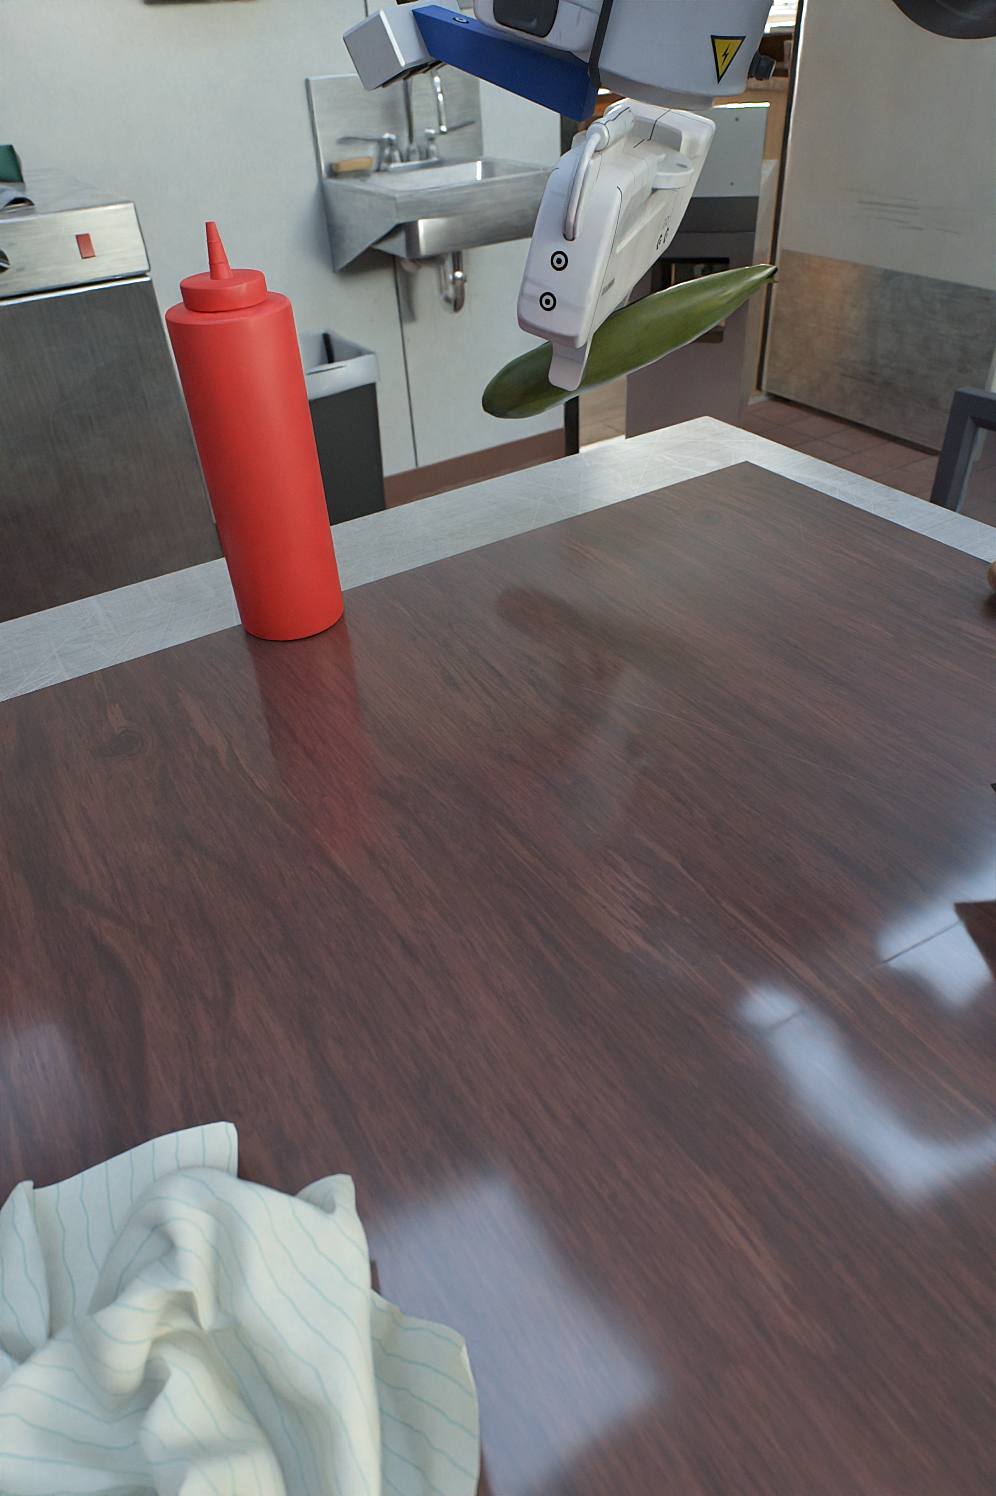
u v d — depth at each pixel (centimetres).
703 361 252.0
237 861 37.3
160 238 210.9
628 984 31.6
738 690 44.4
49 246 143.7
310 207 223.7
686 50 41.9
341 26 208.7
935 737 40.9
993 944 32.1
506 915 34.3
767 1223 25.3
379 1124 28.1
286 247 225.3
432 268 233.4
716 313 52.8
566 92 46.9
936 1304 23.5
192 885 36.4
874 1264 24.3
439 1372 21.2
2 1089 29.8
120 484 166.2
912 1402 21.9
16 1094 29.6
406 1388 22.0
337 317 239.7
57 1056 30.6
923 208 263.9
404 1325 22.3
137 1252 22.1
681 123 50.8
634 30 41.7
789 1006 30.6
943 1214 25.2
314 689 46.5
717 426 71.5
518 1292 24.3
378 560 57.2
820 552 54.6
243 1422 20.5
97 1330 19.8
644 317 53.0
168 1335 20.9
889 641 47.0
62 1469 19.4
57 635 52.3
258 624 49.7
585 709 43.9
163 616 53.3
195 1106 28.9
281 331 42.1
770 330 325.5
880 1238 24.8
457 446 276.0
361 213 210.0
